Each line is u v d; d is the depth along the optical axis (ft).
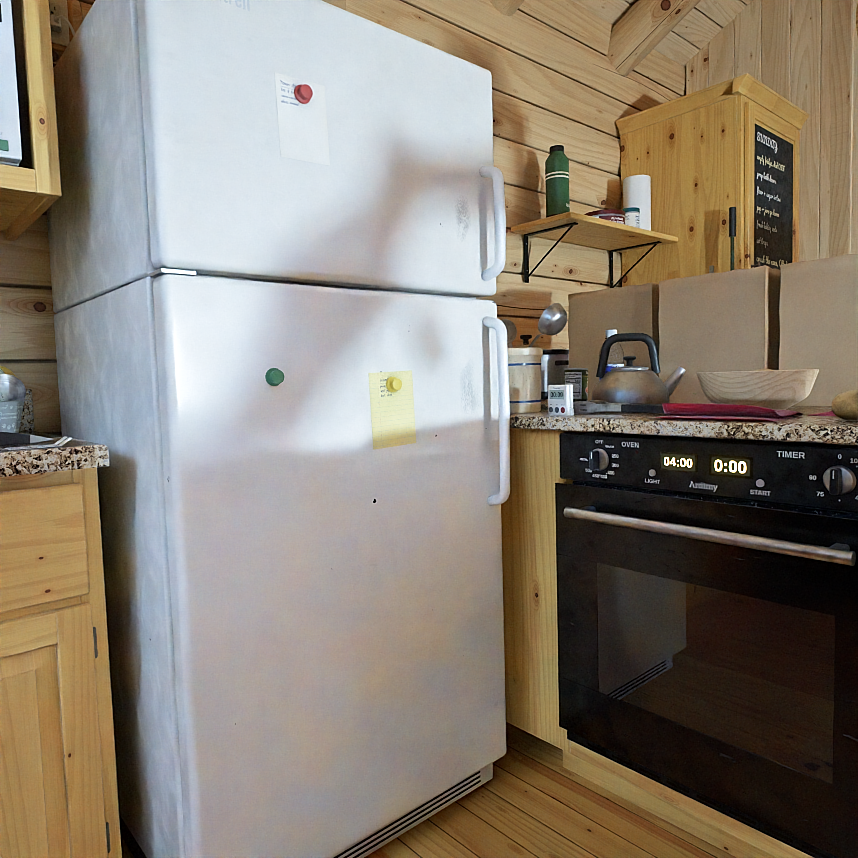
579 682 4.848
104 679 3.836
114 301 3.910
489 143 4.812
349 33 3.981
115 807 3.900
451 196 4.579
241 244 3.565
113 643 4.427
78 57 4.130
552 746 5.847
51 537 3.570
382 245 4.196
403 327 4.331
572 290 9.746
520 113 8.837
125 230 3.673
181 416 3.379
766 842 4.038
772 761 3.830
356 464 4.115
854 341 5.093
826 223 10.185
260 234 3.637
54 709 3.649
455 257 4.622
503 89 8.691
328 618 4.013
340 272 3.992
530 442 5.243
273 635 3.768
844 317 5.131
